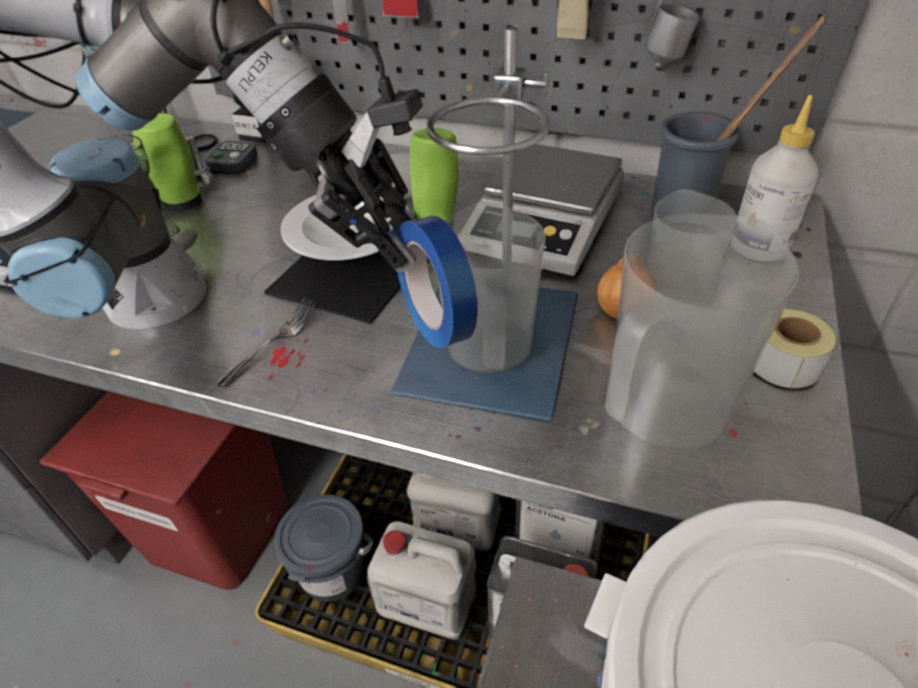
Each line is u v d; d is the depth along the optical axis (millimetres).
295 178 1083
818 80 880
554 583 545
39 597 1507
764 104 942
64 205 610
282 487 1601
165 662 1387
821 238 898
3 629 1455
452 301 529
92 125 1082
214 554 1374
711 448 642
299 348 773
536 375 717
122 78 514
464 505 1339
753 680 307
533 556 1146
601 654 502
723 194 993
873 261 1045
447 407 695
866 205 990
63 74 1342
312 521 1347
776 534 362
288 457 1777
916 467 1297
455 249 532
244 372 746
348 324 802
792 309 791
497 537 1483
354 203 565
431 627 1304
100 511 1454
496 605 1135
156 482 1205
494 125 1102
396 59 1057
